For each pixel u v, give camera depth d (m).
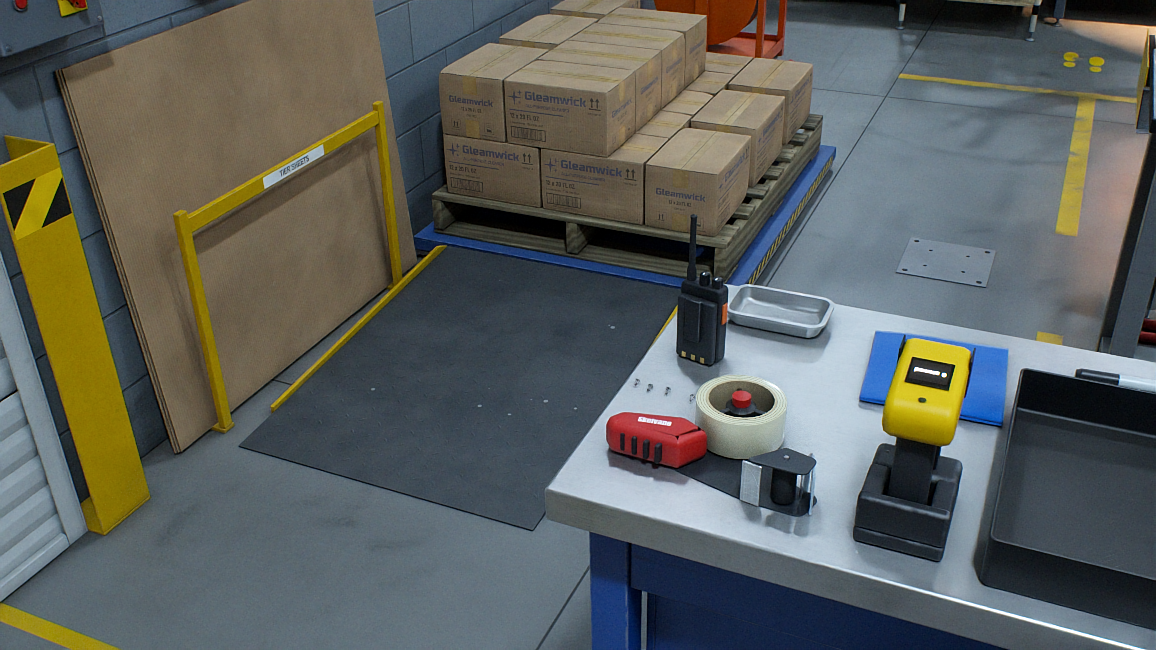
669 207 3.326
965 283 3.498
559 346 3.120
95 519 2.577
